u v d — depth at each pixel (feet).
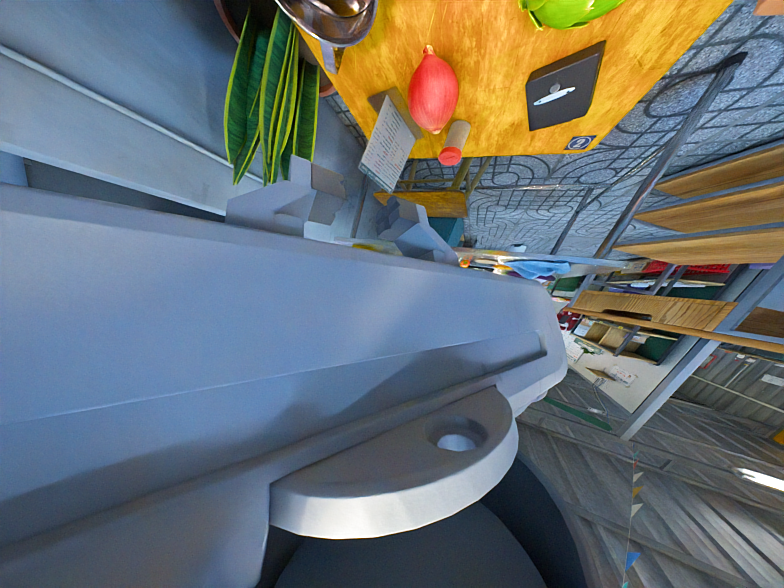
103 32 1.112
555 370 0.250
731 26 1.267
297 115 1.609
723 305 1.931
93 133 1.206
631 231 4.683
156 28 1.241
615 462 5.556
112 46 1.149
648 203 3.407
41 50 1.004
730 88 1.595
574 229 5.109
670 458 5.270
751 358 8.959
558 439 6.158
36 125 1.064
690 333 2.071
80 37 1.068
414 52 0.768
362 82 0.923
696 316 2.060
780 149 1.906
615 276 8.893
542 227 5.318
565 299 10.314
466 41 0.709
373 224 4.196
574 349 9.250
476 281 0.212
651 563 3.458
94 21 1.081
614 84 0.772
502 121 1.016
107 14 1.102
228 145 1.449
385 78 0.887
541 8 0.474
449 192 2.199
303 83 1.569
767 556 3.789
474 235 7.159
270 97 1.343
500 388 0.177
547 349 0.261
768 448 7.323
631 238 5.121
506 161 2.891
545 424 6.715
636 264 6.732
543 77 0.751
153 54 1.268
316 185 0.171
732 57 1.400
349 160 2.958
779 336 2.170
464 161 2.127
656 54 0.664
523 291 0.274
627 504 4.437
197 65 1.432
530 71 0.772
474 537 0.167
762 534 4.219
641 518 4.177
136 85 1.262
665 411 8.953
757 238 1.962
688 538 3.937
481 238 7.425
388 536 0.172
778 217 2.334
